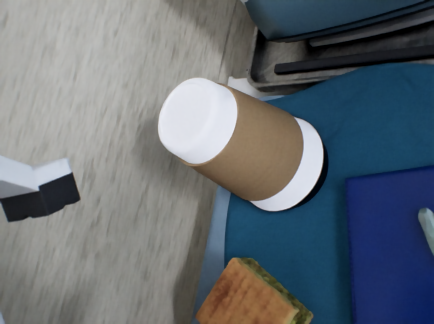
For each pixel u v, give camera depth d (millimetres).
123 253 364
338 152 330
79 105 333
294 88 378
